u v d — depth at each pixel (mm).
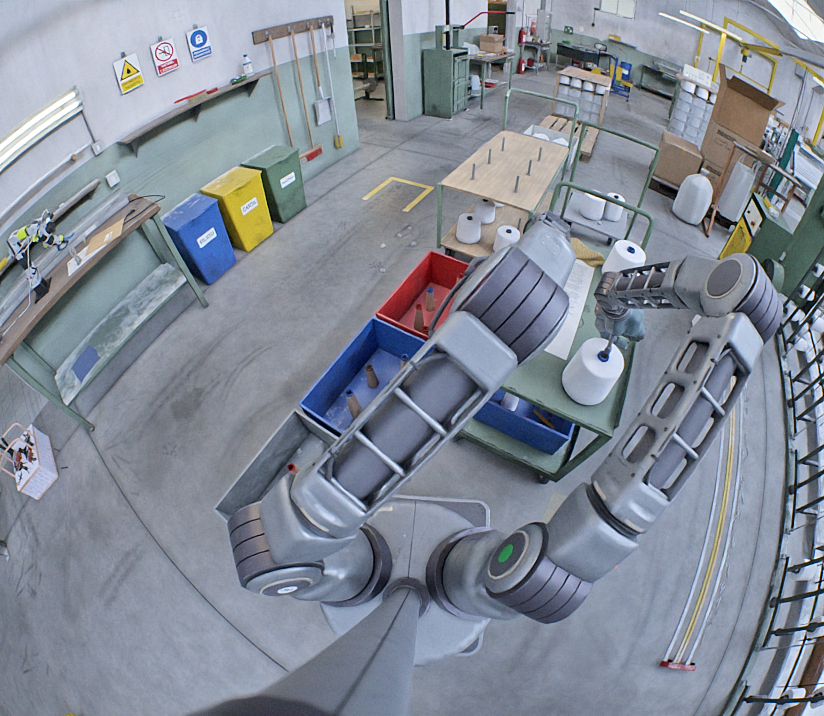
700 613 893
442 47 3775
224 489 1525
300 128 3041
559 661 935
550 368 1100
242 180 2365
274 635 1069
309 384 1923
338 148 3638
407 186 3257
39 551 1047
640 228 2795
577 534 338
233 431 1738
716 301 336
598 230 2009
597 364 915
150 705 635
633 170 3623
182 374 1980
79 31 918
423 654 441
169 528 1357
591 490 381
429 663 428
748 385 1679
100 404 1818
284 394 1885
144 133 1771
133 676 734
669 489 335
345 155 3792
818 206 1369
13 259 1145
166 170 2075
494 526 1399
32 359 1508
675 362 373
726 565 1013
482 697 868
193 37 1646
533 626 1072
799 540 887
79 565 1090
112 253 1939
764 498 1173
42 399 1810
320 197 3214
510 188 1947
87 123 1342
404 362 1753
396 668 103
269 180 2579
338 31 2735
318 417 1495
